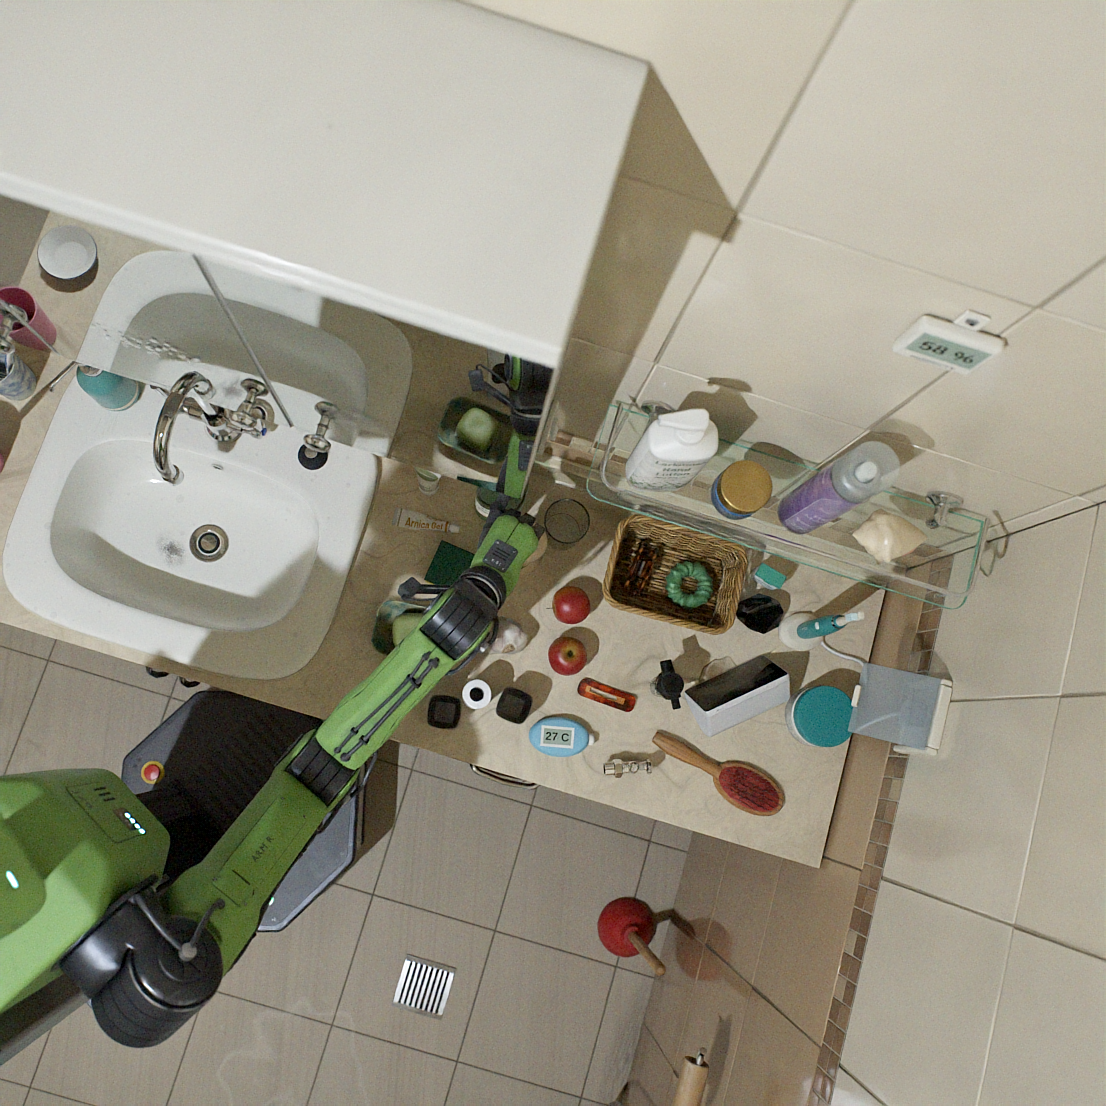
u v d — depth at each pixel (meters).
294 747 1.256
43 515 1.541
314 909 2.319
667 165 0.749
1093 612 1.073
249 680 1.545
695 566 1.605
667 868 2.397
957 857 1.194
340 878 2.334
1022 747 1.129
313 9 0.632
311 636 1.545
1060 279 0.743
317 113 0.621
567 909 2.364
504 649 1.543
